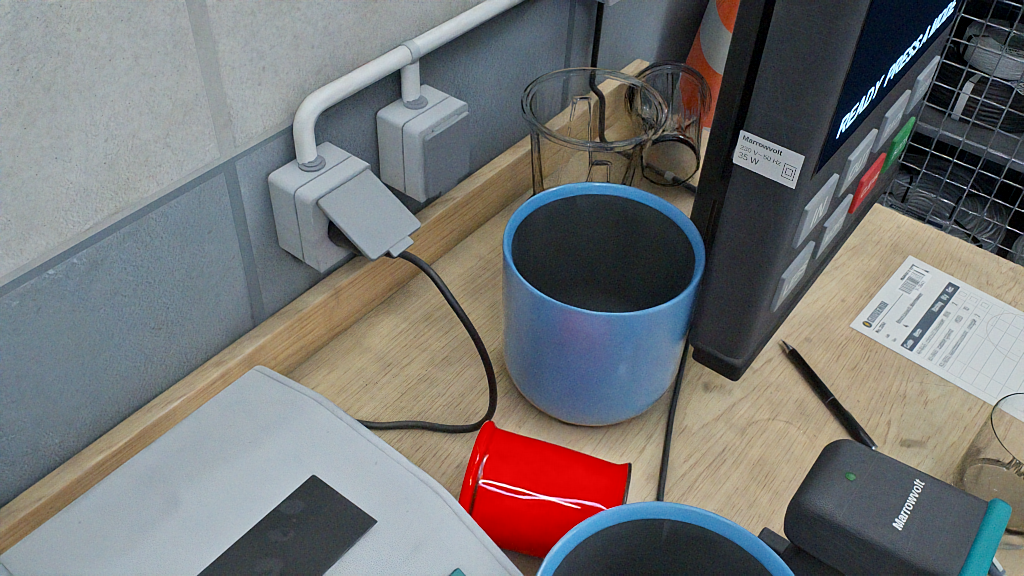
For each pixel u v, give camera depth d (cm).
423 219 86.2
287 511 49.7
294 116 68.0
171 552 47.4
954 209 224.7
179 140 60.0
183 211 63.1
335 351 81.2
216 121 61.9
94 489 52.0
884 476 50.5
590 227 77.2
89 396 63.7
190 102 59.2
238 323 73.5
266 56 62.8
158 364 68.0
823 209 64.8
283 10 62.1
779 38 51.9
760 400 79.0
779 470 73.5
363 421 74.6
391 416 76.0
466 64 83.0
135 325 64.3
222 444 53.4
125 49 53.4
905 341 85.1
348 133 73.8
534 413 76.9
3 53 47.4
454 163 78.1
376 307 85.6
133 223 60.0
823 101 52.7
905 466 51.1
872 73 58.6
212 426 55.0
